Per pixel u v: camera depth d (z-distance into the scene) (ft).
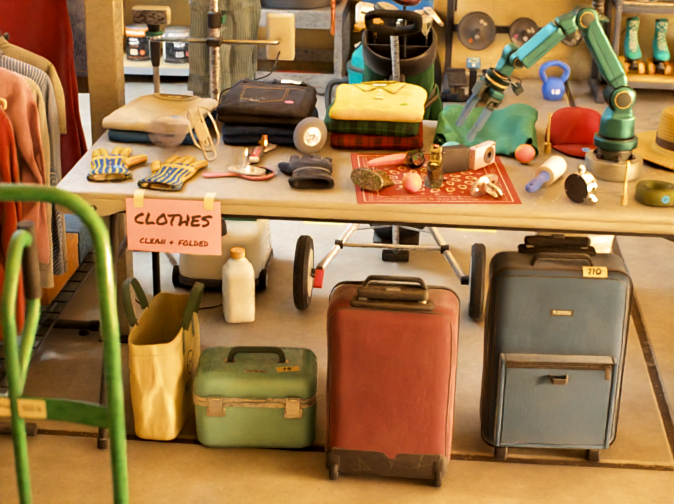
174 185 10.255
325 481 10.826
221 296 14.371
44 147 11.606
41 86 11.717
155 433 11.319
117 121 11.477
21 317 11.198
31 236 6.459
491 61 23.790
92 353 12.999
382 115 11.225
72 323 13.352
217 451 11.255
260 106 11.372
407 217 10.065
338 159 11.116
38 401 6.385
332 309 10.293
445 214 10.040
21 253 6.311
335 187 10.425
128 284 11.323
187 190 10.309
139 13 13.506
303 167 10.470
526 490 10.729
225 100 11.558
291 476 10.892
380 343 10.277
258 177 10.546
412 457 10.650
